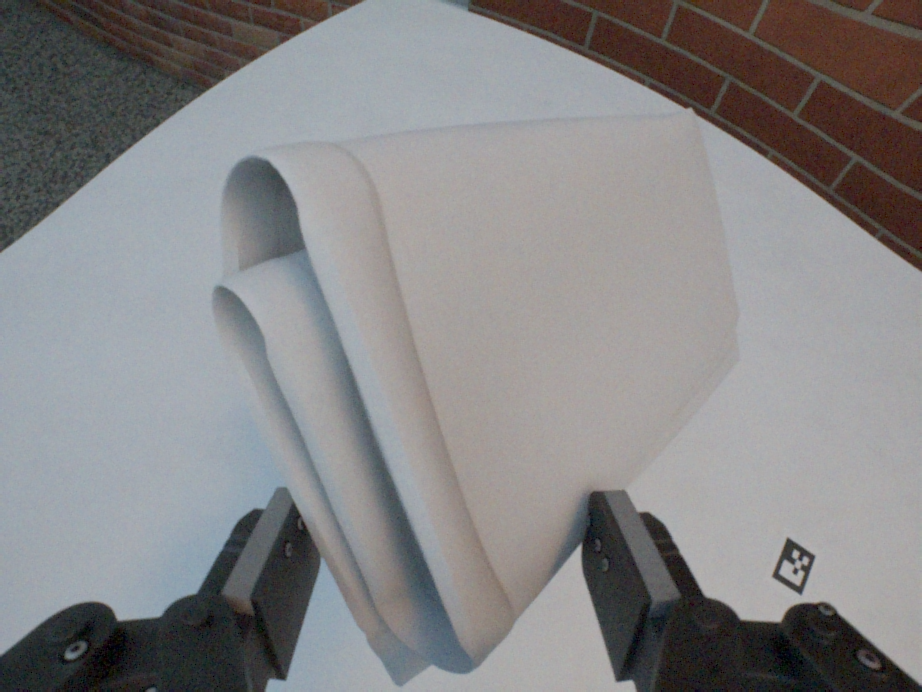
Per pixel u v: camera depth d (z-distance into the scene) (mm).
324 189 65
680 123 185
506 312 96
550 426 106
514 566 91
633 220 142
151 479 289
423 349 80
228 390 322
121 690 54
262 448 308
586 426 114
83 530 266
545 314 107
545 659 264
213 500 289
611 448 118
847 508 316
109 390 312
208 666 54
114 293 347
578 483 107
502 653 264
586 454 111
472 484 87
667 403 142
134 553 265
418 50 516
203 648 57
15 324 326
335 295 66
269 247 89
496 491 92
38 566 251
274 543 83
